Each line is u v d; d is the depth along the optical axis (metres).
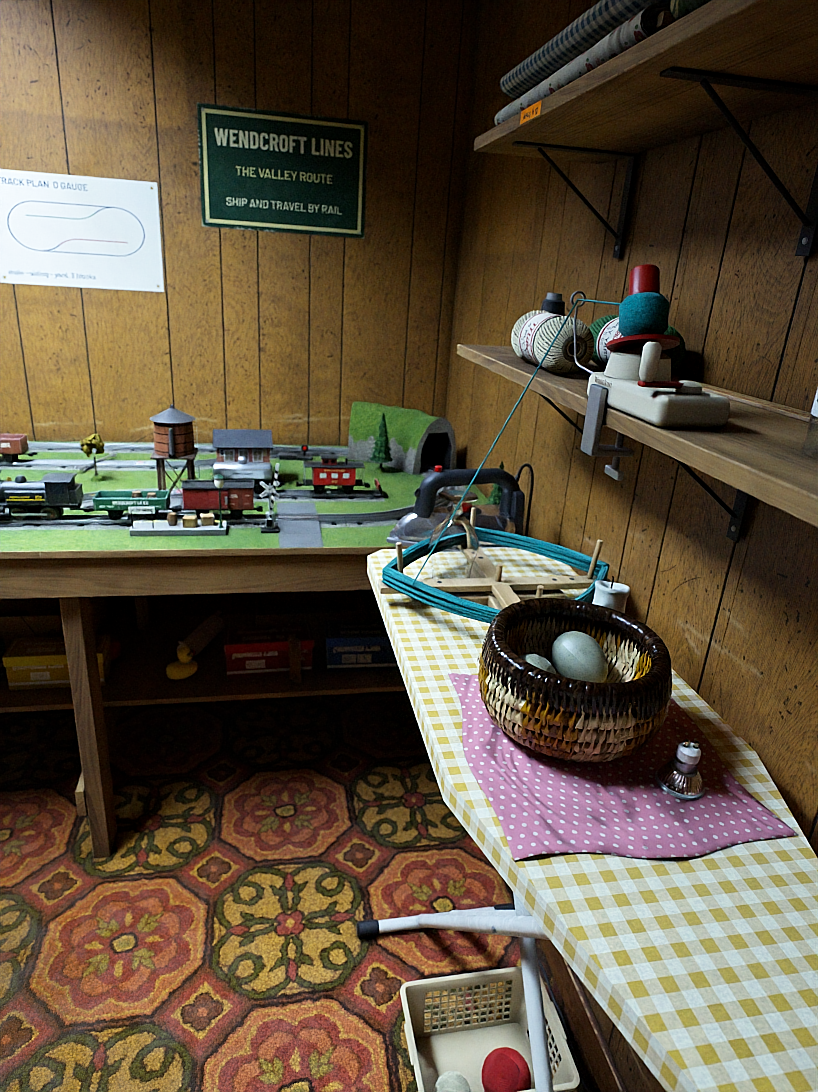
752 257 0.845
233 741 2.085
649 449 1.078
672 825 0.667
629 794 0.703
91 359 2.039
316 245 2.039
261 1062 1.254
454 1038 1.312
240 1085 1.217
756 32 0.553
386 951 1.474
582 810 0.679
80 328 2.003
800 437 0.632
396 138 1.976
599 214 1.122
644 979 0.518
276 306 2.080
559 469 1.410
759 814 0.688
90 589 1.385
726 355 0.895
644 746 0.740
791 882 0.613
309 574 1.462
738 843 0.651
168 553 1.377
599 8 0.768
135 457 1.976
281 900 1.575
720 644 0.914
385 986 1.402
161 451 1.516
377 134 1.963
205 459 1.963
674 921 0.567
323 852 1.712
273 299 2.072
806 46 0.577
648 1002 0.502
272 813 1.823
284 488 1.792
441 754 0.746
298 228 2.012
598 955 0.534
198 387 2.124
